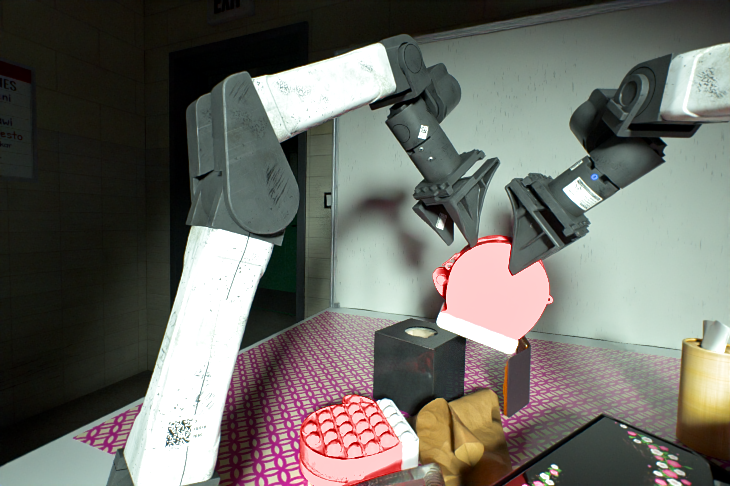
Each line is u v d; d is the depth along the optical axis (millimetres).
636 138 374
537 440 561
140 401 653
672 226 988
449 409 510
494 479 442
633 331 1029
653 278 1011
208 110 306
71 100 1989
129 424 580
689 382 550
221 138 263
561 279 1098
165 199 2339
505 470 447
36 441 1677
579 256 1080
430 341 627
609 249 1045
